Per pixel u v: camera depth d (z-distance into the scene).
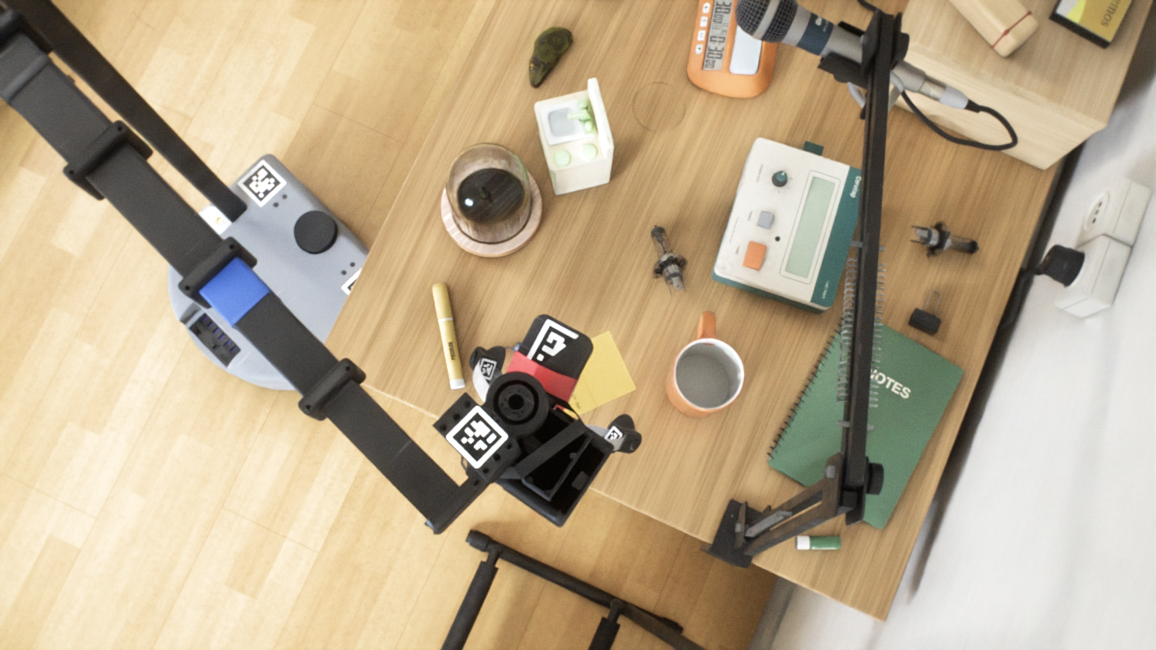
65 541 1.977
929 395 1.298
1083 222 1.164
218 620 1.959
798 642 1.710
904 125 1.371
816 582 1.269
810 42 1.040
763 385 1.308
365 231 2.092
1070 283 1.116
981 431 1.306
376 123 2.131
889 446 1.287
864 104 0.992
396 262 1.325
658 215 1.343
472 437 0.750
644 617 1.820
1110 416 0.985
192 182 1.711
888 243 1.343
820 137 1.365
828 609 1.624
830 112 1.371
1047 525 1.016
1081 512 0.959
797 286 1.281
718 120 1.366
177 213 0.784
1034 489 1.080
